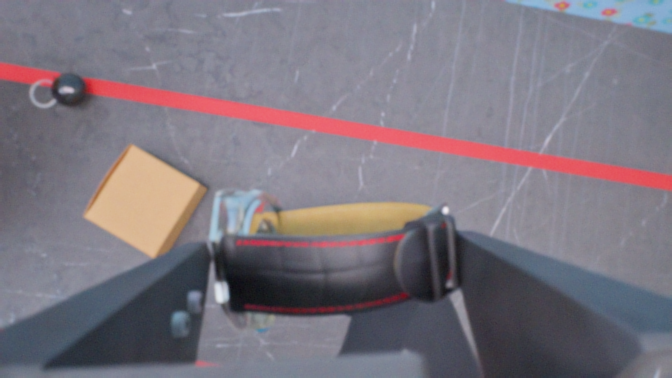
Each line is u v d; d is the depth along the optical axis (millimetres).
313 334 508
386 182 529
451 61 547
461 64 547
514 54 552
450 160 535
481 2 556
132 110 522
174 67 529
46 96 518
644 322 73
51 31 526
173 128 522
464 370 509
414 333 510
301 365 61
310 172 525
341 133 532
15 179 508
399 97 540
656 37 564
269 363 61
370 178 528
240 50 535
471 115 542
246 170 522
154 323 109
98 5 532
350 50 542
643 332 69
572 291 90
